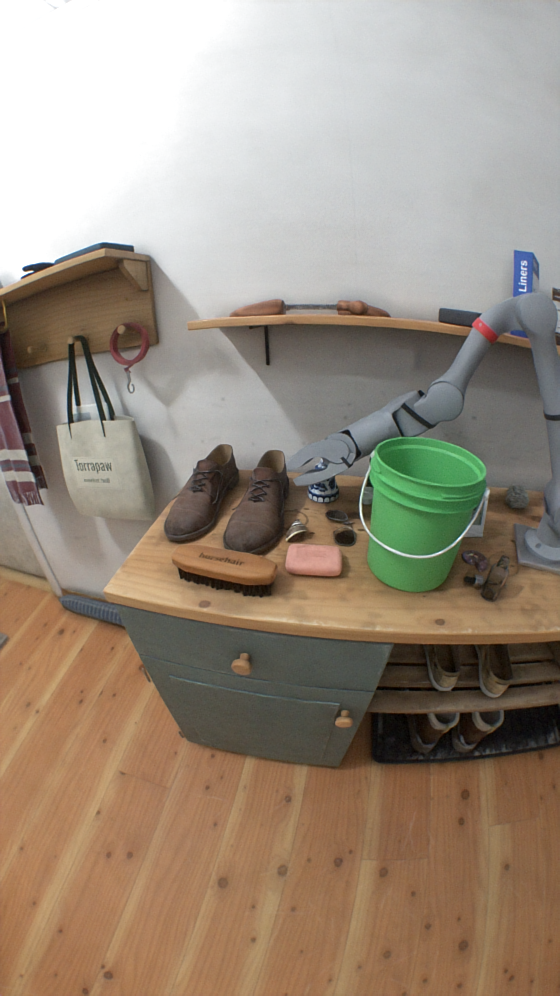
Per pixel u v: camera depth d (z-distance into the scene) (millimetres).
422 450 541
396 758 833
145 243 670
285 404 827
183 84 408
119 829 657
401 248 574
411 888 461
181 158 537
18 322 818
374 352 714
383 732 918
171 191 589
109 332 794
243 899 494
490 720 756
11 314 806
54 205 625
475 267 549
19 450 911
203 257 673
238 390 833
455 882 439
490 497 737
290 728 683
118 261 602
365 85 358
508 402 682
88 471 930
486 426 728
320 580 555
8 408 841
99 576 1355
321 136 463
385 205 529
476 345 449
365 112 404
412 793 723
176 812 727
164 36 301
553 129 270
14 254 714
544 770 644
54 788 737
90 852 573
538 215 426
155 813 718
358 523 684
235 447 916
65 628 1350
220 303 727
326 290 665
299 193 554
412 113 378
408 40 239
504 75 223
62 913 373
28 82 356
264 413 850
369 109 397
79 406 883
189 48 332
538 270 460
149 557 625
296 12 233
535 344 393
